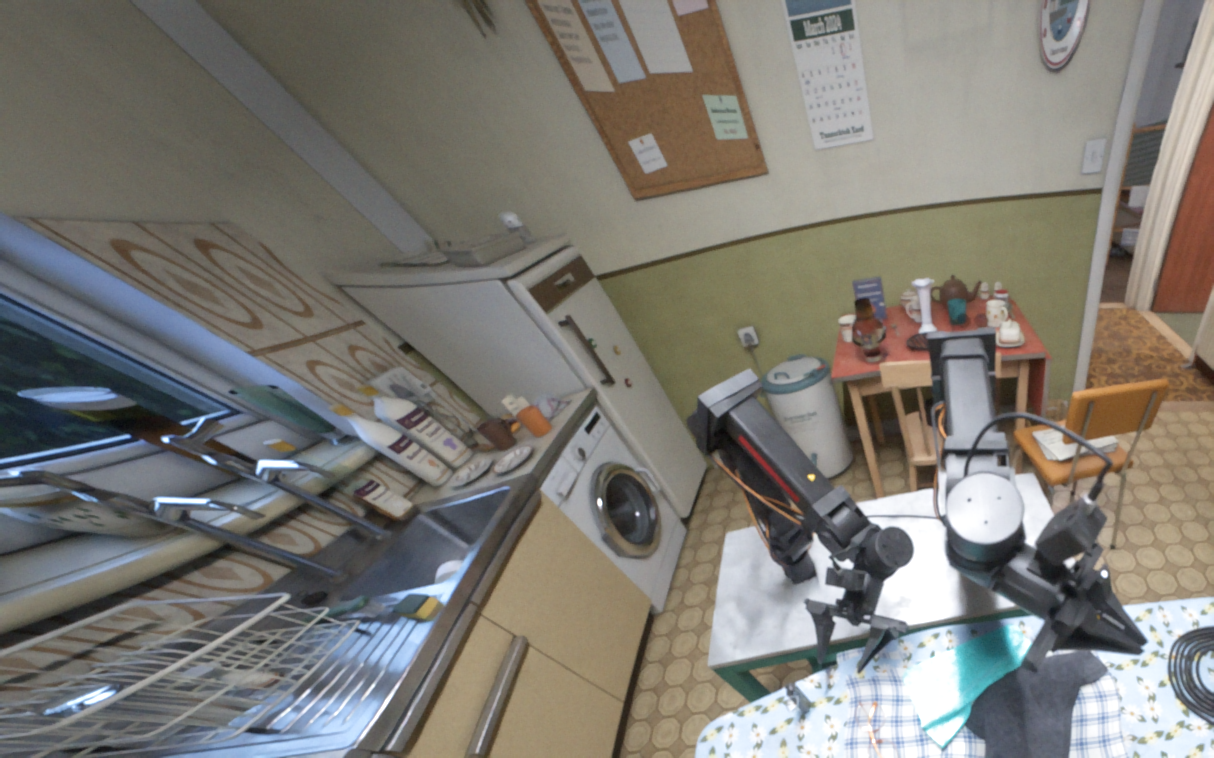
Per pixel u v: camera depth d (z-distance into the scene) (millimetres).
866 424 1740
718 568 2101
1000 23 1136
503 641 1105
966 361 443
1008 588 387
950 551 370
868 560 613
